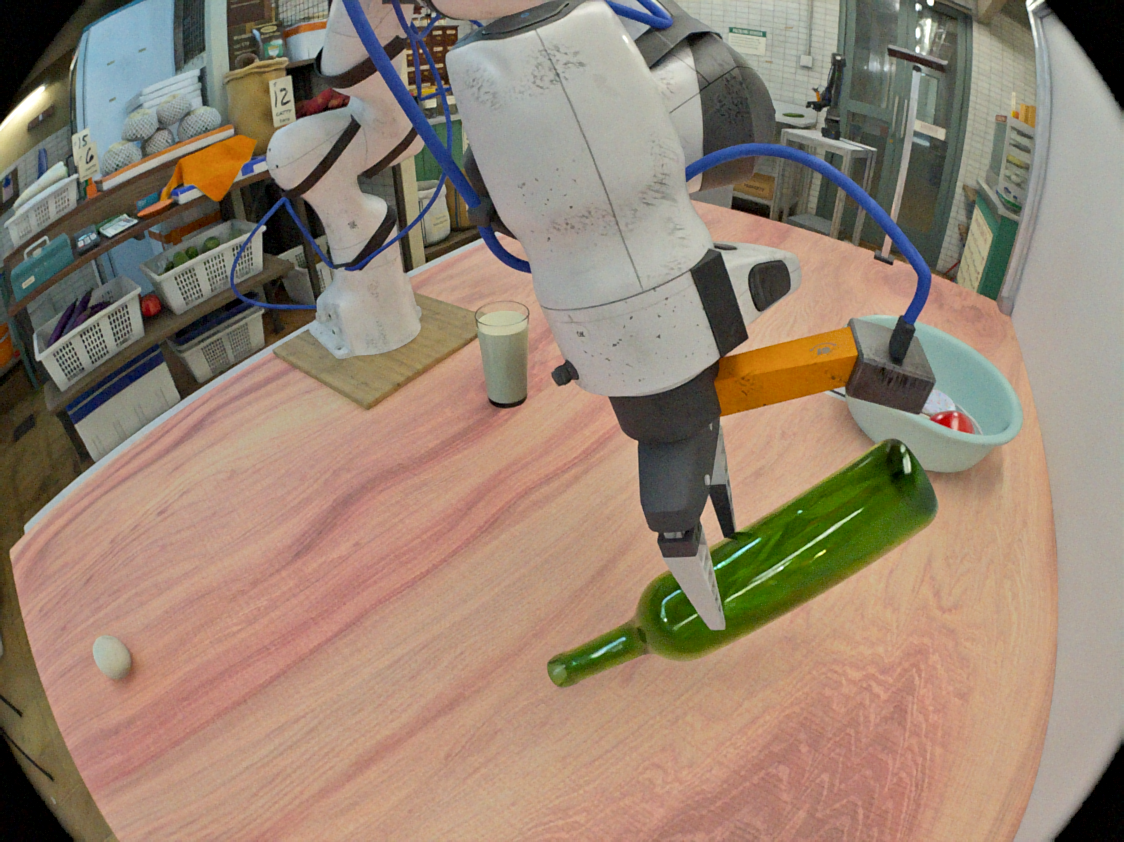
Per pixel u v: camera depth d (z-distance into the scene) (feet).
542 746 1.288
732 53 0.776
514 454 2.194
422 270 3.695
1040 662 1.260
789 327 3.053
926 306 3.450
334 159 2.040
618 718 1.352
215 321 5.783
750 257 0.791
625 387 0.786
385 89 1.906
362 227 2.340
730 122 0.811
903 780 1.086
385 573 1.729
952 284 3.888
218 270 5.521
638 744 1.288
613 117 0.580
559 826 1.106
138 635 1.410
